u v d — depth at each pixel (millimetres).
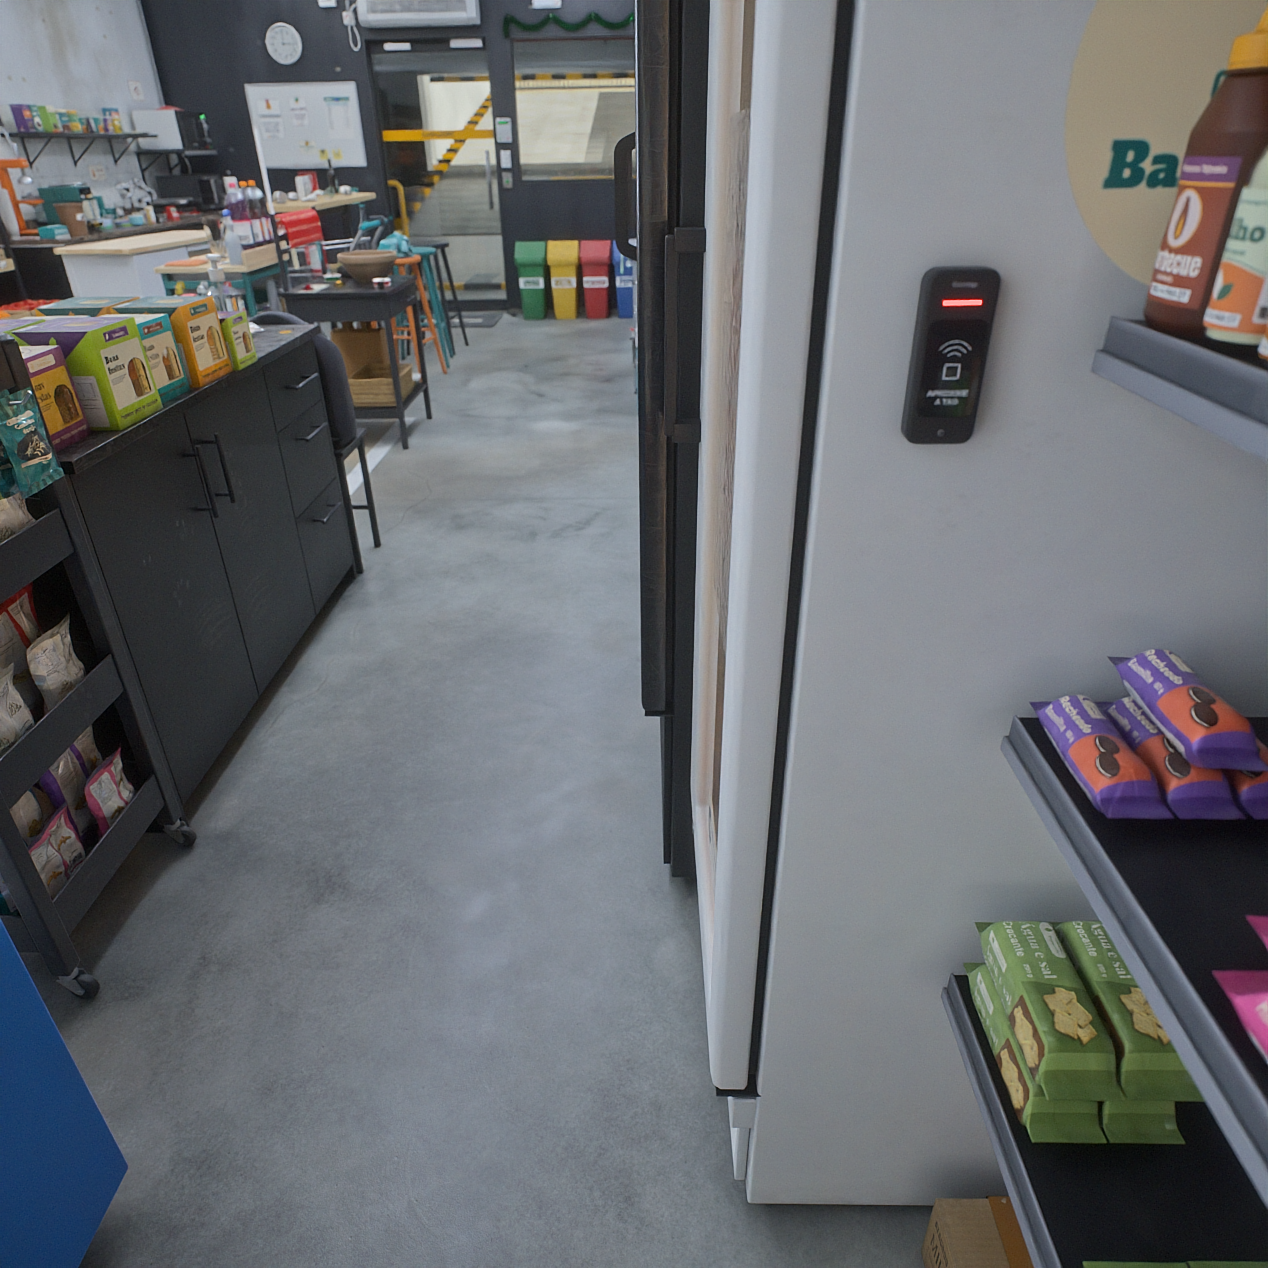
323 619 2801
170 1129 1346
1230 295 496
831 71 572
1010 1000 807
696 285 1201
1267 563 722
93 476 1610
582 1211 1233
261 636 2306
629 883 1778
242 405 2205
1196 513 702
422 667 2532
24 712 1448
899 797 851
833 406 665
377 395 4290
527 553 3229
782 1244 1192
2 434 1285
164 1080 1418
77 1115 1114
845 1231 1205
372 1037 1480
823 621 757
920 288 618
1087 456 680
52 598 1644
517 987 1563
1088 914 923
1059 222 600
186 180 6832
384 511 3627
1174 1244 710
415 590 2974
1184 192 539
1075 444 676
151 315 1844
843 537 718
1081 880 645
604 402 5102
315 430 2688
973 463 685
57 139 5812
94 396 1637
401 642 2662
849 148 582
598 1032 1481
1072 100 565
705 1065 1425
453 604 2878
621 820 1945
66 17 5908
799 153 585
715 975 1008
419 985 1570
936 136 577
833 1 545
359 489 3867
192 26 6841
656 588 1433
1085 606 745
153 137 6519
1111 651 766
